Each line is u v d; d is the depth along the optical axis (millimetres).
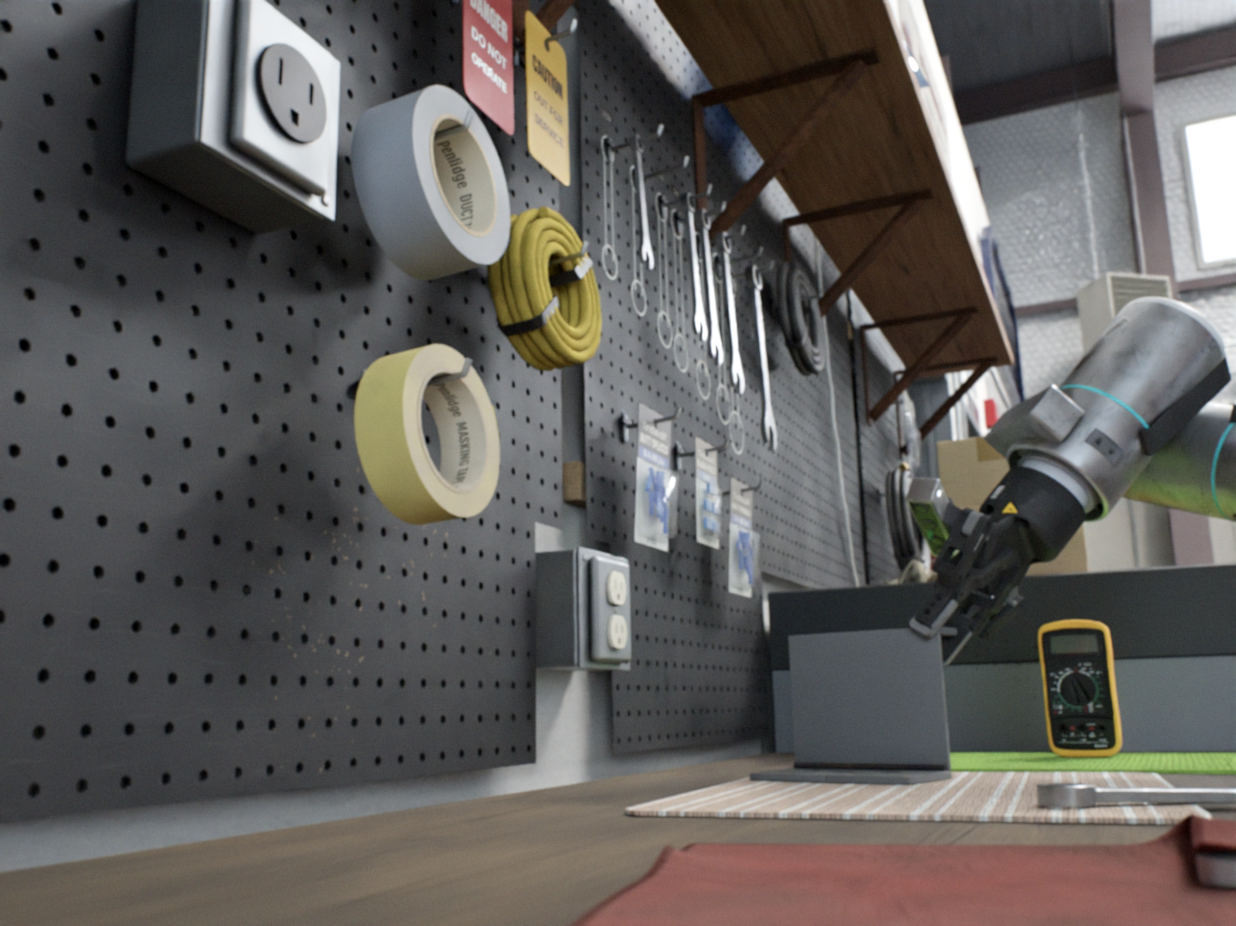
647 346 1239
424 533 799
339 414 724
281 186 607
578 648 936
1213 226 7052
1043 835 527
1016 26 7201
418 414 677
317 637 681
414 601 779
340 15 771
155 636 567
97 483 544
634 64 1295
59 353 532
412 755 757
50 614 514
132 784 545
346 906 372
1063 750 1152
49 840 527
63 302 537
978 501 1478
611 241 1175
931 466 3801
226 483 624
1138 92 6841
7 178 516
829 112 1413
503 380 929
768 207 1792
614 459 1123
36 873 468
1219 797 625
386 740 733
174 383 597
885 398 2363
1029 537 919
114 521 551
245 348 650
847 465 2139
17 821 513
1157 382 925
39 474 515
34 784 500
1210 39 7154
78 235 550
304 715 663
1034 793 721
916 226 1912
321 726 676
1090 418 918
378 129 709
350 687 705
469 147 776
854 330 2341
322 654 684
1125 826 557
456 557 834
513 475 928
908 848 479
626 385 1172
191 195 613
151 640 565
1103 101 7487
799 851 477
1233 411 937
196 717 586
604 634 959
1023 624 1399
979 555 908
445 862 476
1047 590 1395
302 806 688
